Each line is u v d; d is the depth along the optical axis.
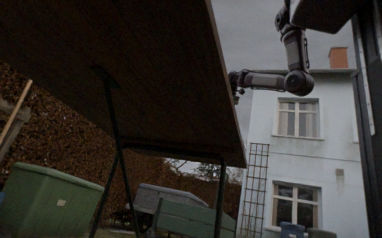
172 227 1.668
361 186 5.096
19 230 1.750
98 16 0.435
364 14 0.673
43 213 1.894
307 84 0.829
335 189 5.224
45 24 0.493
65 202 2.093
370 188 0.509
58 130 2.874
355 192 5.077
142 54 0.511
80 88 0.748
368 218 0.491
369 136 0.540
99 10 0.421
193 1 0.359
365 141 0.557
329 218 4.996
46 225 1.935
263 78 0.989
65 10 0.441
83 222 2.319
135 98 0.722
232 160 1.091
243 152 0.968
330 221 4.965
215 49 0.445
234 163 1.129
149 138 1.074
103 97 0.772
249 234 5.328
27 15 0.479
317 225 5.148
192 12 0.378
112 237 2.861
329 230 4.895
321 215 5.154
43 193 1.880
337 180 5.296
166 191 3.802
